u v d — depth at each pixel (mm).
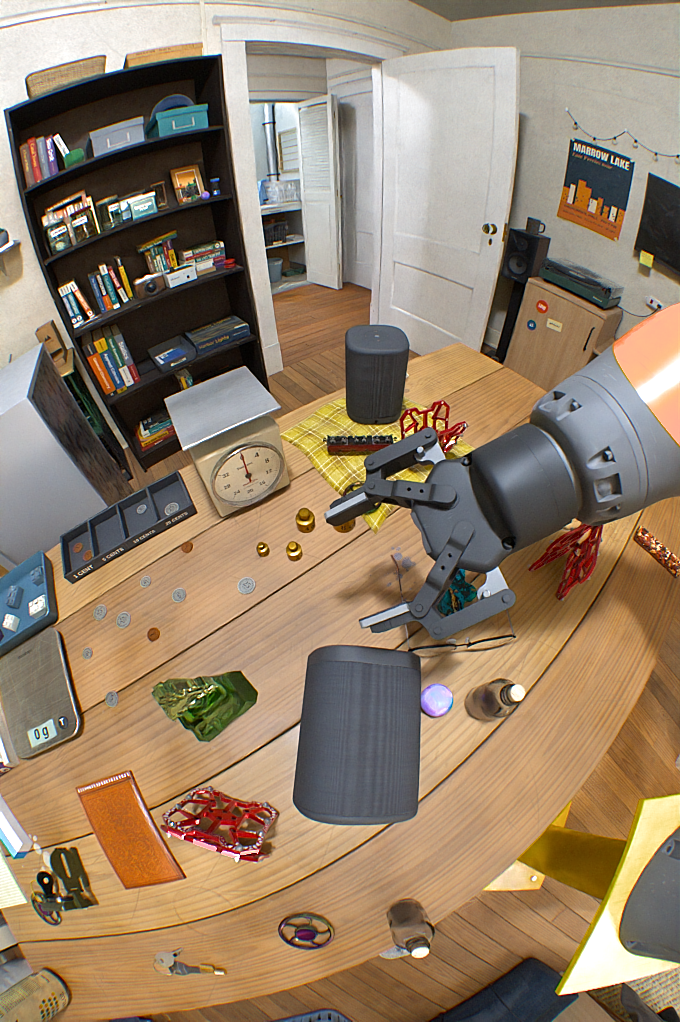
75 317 989
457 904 186
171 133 619
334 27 441
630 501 155
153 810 258
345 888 213
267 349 1911
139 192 837
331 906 198
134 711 328
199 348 1394
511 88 516
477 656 362
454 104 786
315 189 2310
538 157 1064
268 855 227
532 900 472
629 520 461
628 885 124
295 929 172
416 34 534
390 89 897
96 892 163
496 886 541
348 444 536
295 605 411
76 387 1099
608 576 410
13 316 903
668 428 128
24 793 229
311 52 620
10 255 709
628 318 1327
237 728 324
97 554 445
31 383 630
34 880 136
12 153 281
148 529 459
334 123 1664
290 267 3679
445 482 222
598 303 1181
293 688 351
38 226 678
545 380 1651
